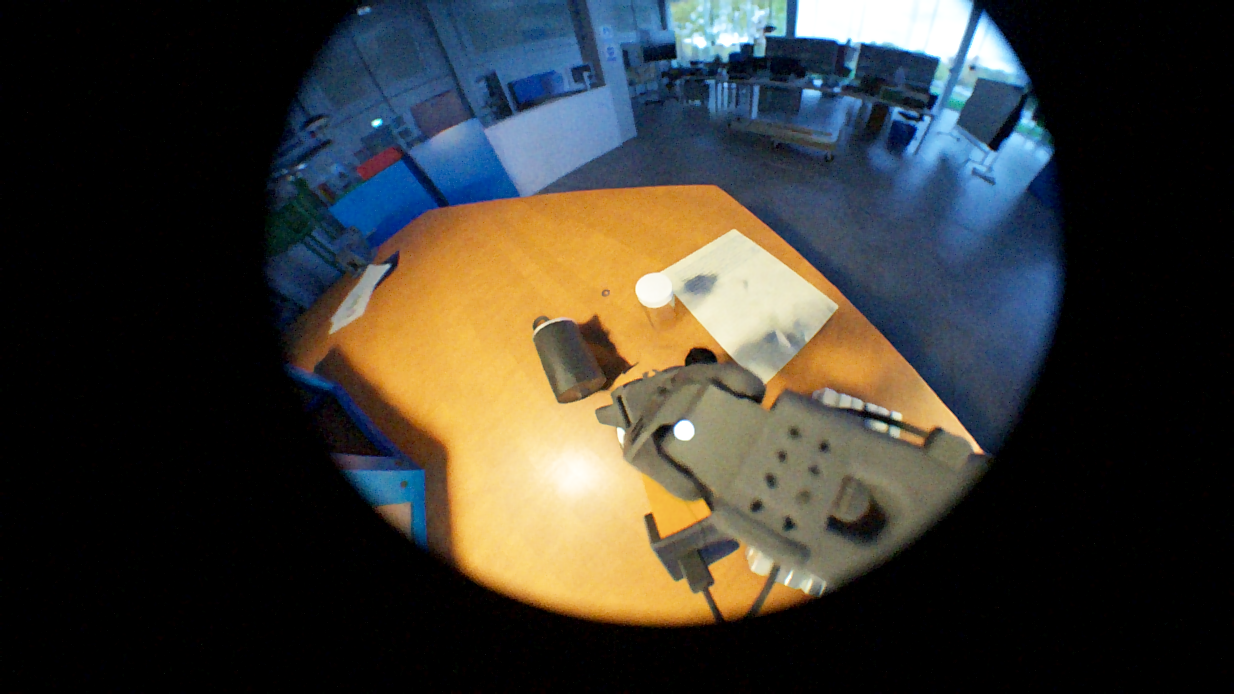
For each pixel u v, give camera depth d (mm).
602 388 299
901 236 1465
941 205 1669
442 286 486
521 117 2118
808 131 2683
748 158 2661
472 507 161
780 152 2739
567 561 127
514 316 404
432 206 1373
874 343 281
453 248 605
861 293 1195
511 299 436
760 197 2034
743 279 413
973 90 2283
